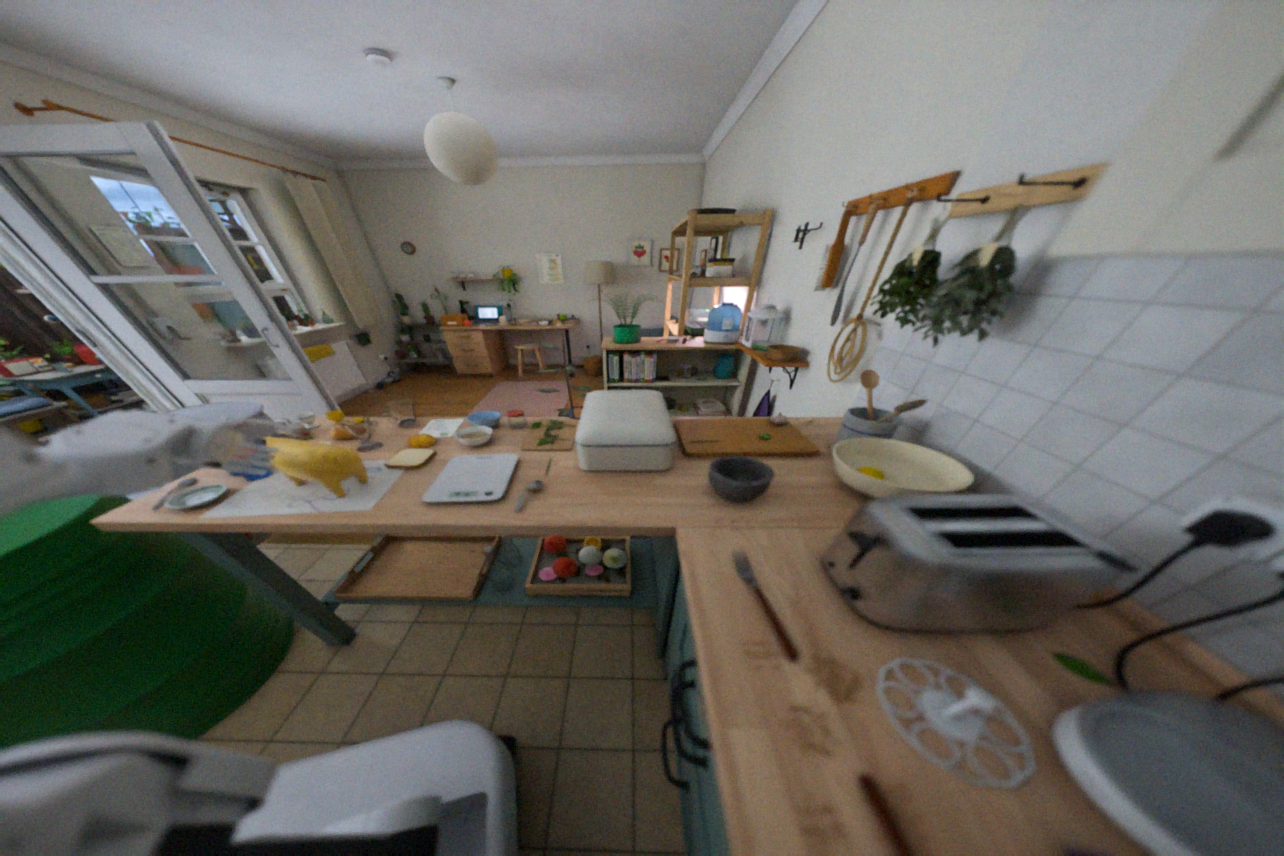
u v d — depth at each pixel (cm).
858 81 113.5
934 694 42.0
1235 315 42.4
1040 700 41.6
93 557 78.1
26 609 69.7
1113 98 53.8
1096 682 43.3
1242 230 22.9
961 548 47.2
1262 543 38.0
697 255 379.1
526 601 119.1
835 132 126.1
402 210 368.3
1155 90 49.5
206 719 101.9
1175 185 25.7
